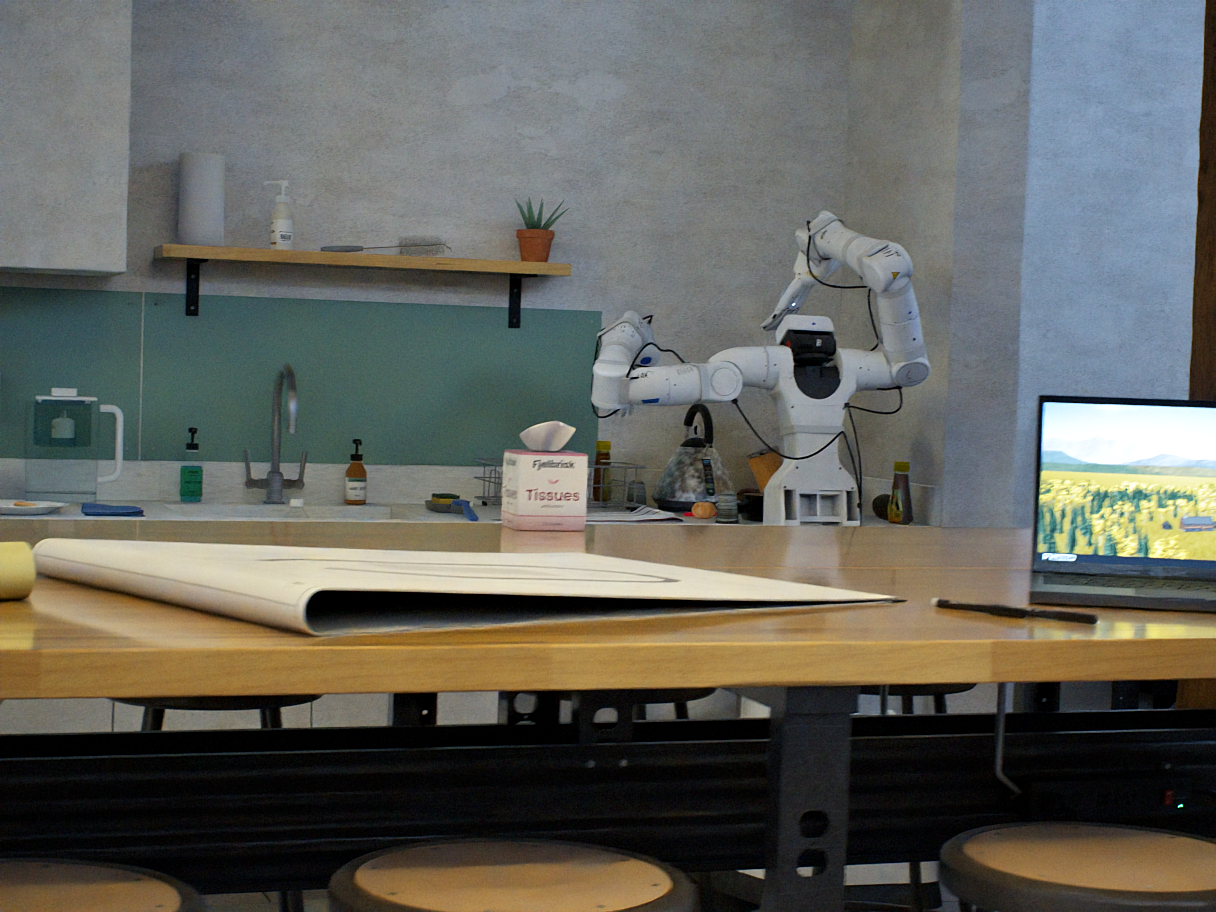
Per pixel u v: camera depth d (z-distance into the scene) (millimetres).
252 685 1984
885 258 5052
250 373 5611
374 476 5710
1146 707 6794
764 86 6027
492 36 5774
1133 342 6715
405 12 5696
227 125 5563
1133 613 2530
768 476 5716
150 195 5510
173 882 2050
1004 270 5553
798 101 6062
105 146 5148
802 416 5141
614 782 2821
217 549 2564
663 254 5957
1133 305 6709
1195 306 5258
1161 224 6727
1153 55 6689
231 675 1977
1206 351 5213
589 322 5897
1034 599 2593
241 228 5587
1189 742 3105
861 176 6020
